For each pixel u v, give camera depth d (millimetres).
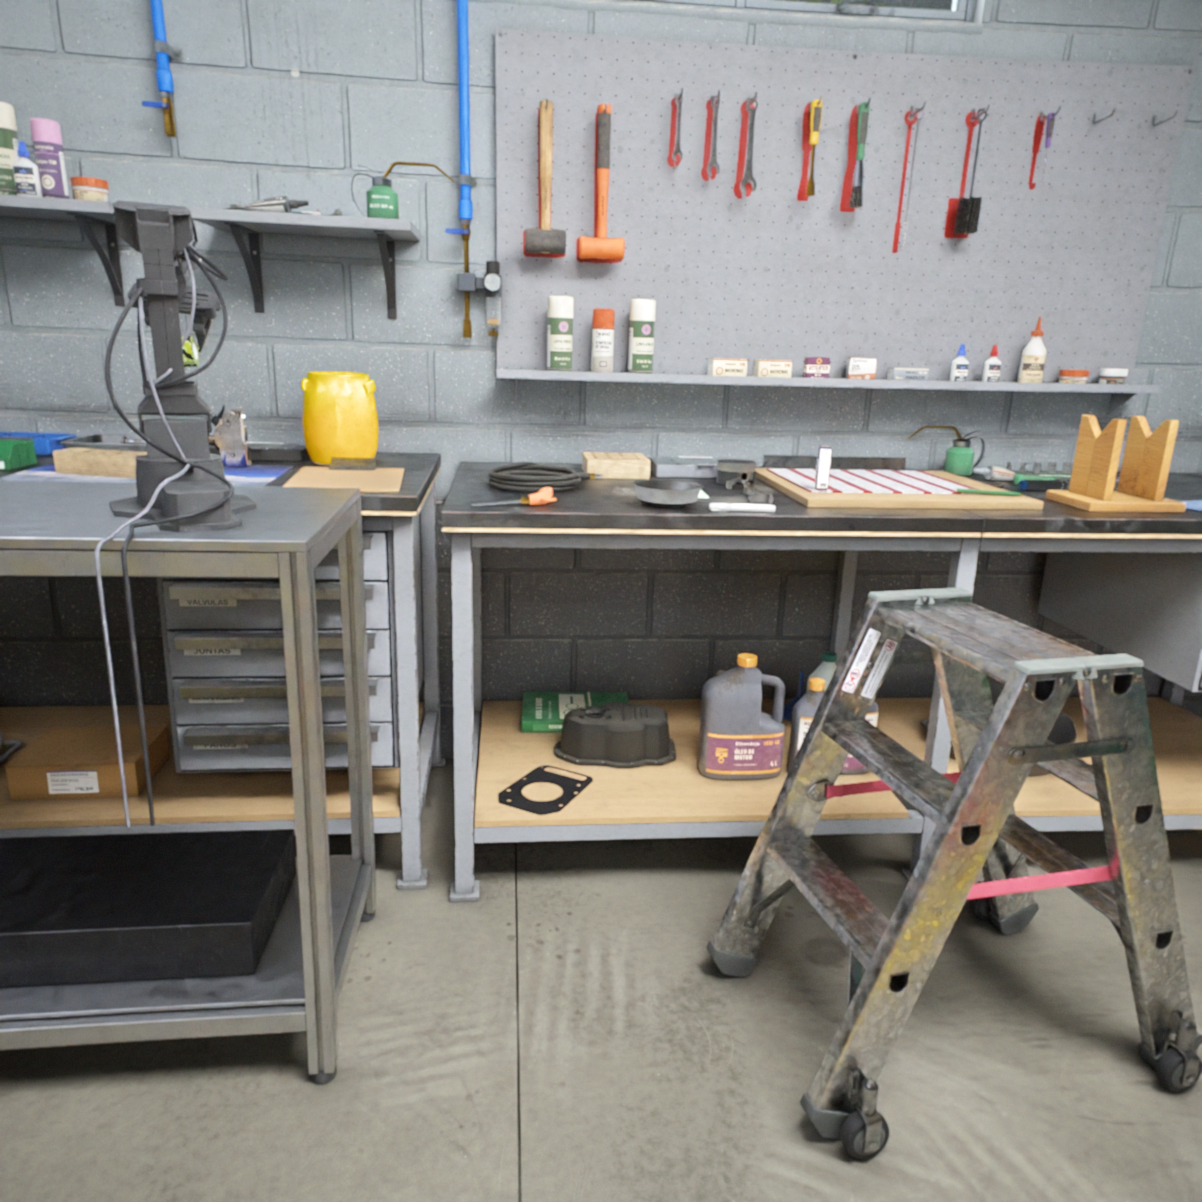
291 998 1539
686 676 2760
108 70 2196
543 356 2446
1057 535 1941
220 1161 1421
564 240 2287
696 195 2377
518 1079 1590
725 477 2249
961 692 1812
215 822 2026
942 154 2412
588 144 2319
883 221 2441
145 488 1451
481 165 2326
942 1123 1530
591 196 2352
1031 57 2391
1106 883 1694
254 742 1954
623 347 2460
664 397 2528
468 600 1889
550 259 2382
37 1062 1602
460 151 2270
